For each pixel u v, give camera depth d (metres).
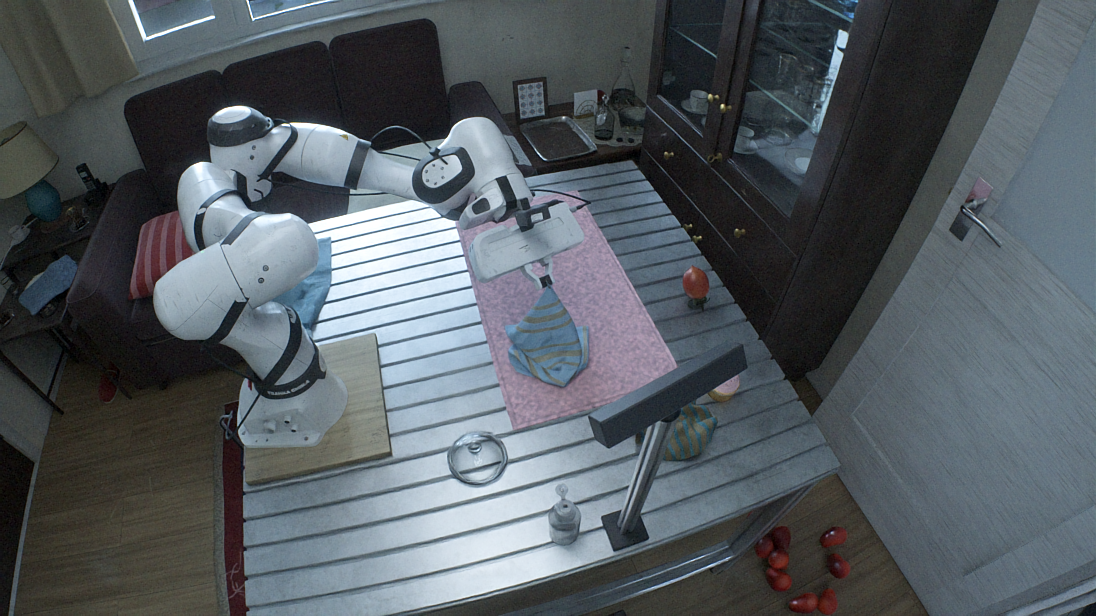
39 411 1.619
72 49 1.375
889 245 1.327
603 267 1.177
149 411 1.735
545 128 2.074
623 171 1.442
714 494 0.826
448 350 1.036
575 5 2.160
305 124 0.899
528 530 0.794
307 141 0.873
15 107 1.491
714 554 1.233
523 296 1.120
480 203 0.854
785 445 0.880
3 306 1.441
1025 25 0.753
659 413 0.471
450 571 0.758
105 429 1.669
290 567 0.737
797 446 0.877
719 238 1.500
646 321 1.072
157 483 1.540
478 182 0.875
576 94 2.083
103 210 1.679
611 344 1.034
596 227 1.269
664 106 1.580
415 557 0.761
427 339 1.050
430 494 0.833
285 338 0.746
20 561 1.273
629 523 0.757
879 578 1.329
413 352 1.029
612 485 0.843
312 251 0.700
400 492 0.834
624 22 2.292
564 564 0.756
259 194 0.897
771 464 0.857
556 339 0.966
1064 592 0.812
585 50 2.344
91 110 1.668
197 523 1.458
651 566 1.415
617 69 2.473
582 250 1.214
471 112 1.972
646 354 1.017
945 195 1.097
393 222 1.299
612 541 0.768
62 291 1.444
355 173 0.913
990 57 0.859
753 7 1.051
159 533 1.420
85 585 1.263
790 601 1.291
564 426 0.919
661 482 0.844
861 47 0.814
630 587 1.187
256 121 0.818
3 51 1.332
